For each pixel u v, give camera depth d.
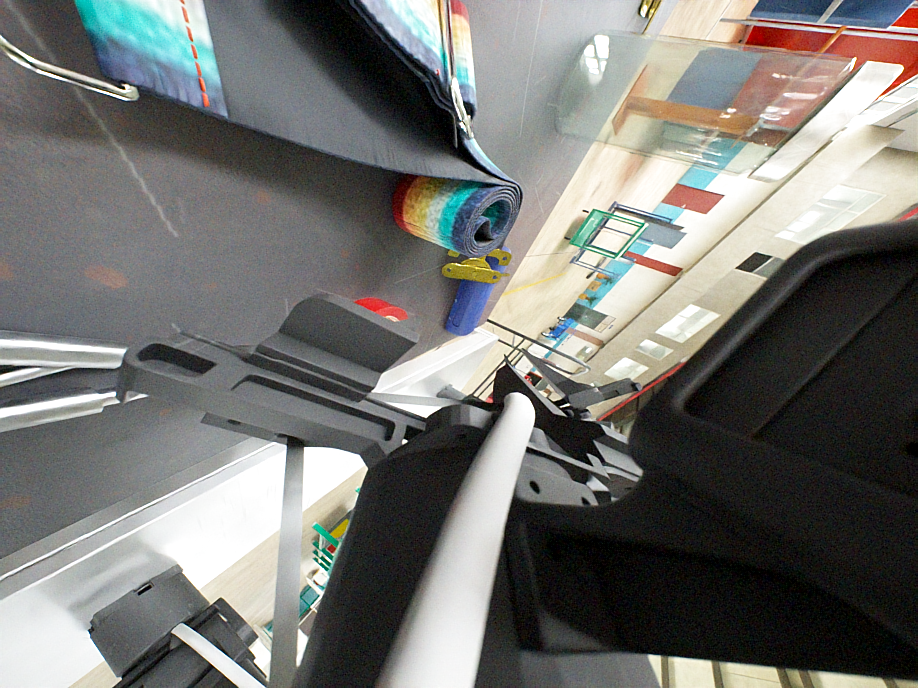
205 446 0.171
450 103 0.097
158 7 0.056
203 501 0.236
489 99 0.151
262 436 0.076
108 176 0.073
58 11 0.055
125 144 0.071
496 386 0.162
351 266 0.159
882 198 9.948
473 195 0.131
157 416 0.132
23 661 0.203
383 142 0.102
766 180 0.184
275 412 0.059
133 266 0.089
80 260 0.079
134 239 0.085
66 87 0.061
